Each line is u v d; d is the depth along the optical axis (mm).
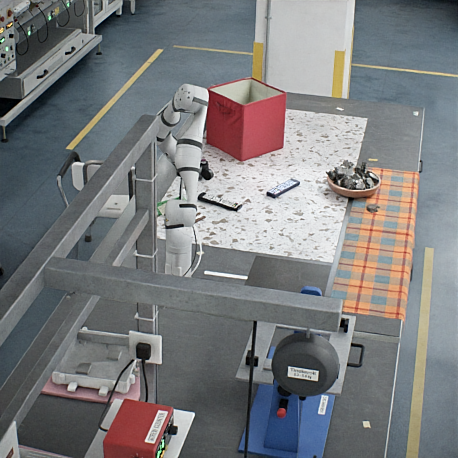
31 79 7041
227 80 7909
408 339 4650
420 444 3946
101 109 7265
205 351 3115
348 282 3520
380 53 8674
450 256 5392
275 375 1564
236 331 3223
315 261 3655
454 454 3887
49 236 1675
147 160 2179
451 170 6440
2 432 1509
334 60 5213
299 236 3826
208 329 3230
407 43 8977
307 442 2705
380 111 5074
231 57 8443
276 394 2593
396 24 9536
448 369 4428
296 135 4747
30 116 7108
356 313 3337
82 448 2668
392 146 4660
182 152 3366
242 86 4653
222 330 3226
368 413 2842
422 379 4357
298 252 3711
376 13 9873
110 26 9201
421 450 3911
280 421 2628
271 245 3755
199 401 2880
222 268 3593
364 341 3184
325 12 5120
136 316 2366
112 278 1558
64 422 2767
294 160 4479
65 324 1796
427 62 8490
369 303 3393
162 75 7979
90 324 3234
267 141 4507
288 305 1501
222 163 4429
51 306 4835
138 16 9526
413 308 4902
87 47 8069
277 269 3593
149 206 2227
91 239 5450
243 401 2885
